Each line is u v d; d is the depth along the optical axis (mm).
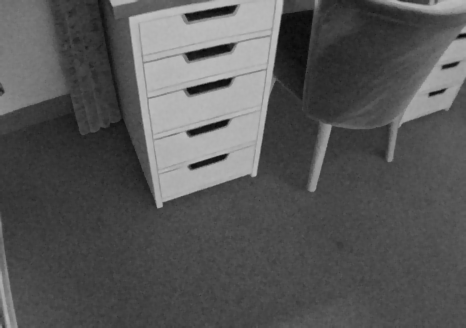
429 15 791
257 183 1385
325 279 1168
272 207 1325
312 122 1588
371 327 1070
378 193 1380
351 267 1195
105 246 1204
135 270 1160
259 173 1413
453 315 1085
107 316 1062
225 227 1270
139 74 873
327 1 825
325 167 1444
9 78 1330
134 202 1312
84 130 1458
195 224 1272
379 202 1355
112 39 1142
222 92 1029
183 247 1218
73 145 1457
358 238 1261
